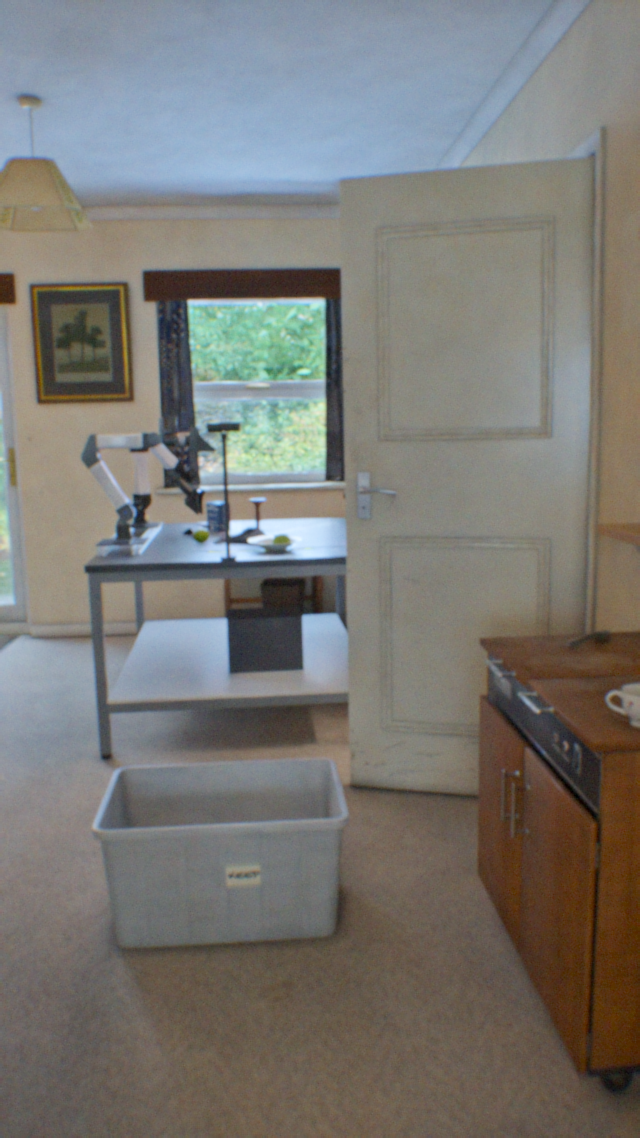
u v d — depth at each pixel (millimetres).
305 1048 1707
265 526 4262
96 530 5188
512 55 2963
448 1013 1801
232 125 3613
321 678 3466
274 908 2058
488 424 2666
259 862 2028
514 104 3194
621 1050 1503
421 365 2689
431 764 2884
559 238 2530
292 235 5014
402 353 2697
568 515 2648
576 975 1509
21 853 2539
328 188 4616
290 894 2053
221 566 3188
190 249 4982
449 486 2726
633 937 1469
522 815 1811
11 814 2804
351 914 2187
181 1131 1501
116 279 4976
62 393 5036
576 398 2589
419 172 2599
